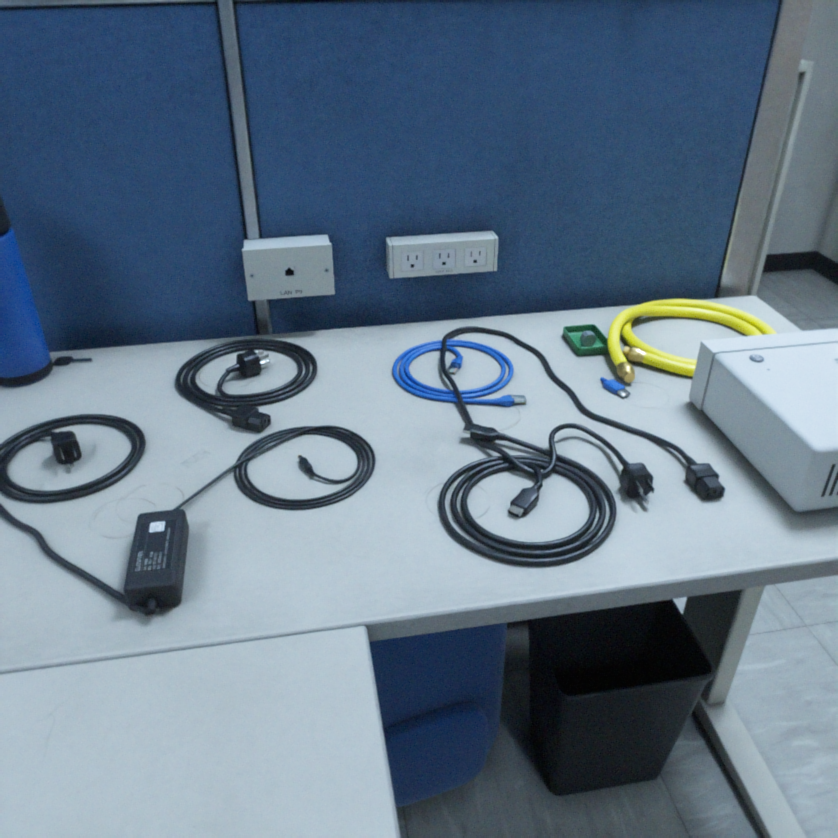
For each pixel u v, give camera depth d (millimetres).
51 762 550
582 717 1156
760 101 1093
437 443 887
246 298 1118
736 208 1178
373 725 575
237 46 941
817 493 758
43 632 652
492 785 1318
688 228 1181
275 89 975
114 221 1027
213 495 808
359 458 856
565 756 1218
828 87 2857
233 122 986
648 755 1265
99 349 1085
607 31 1007
